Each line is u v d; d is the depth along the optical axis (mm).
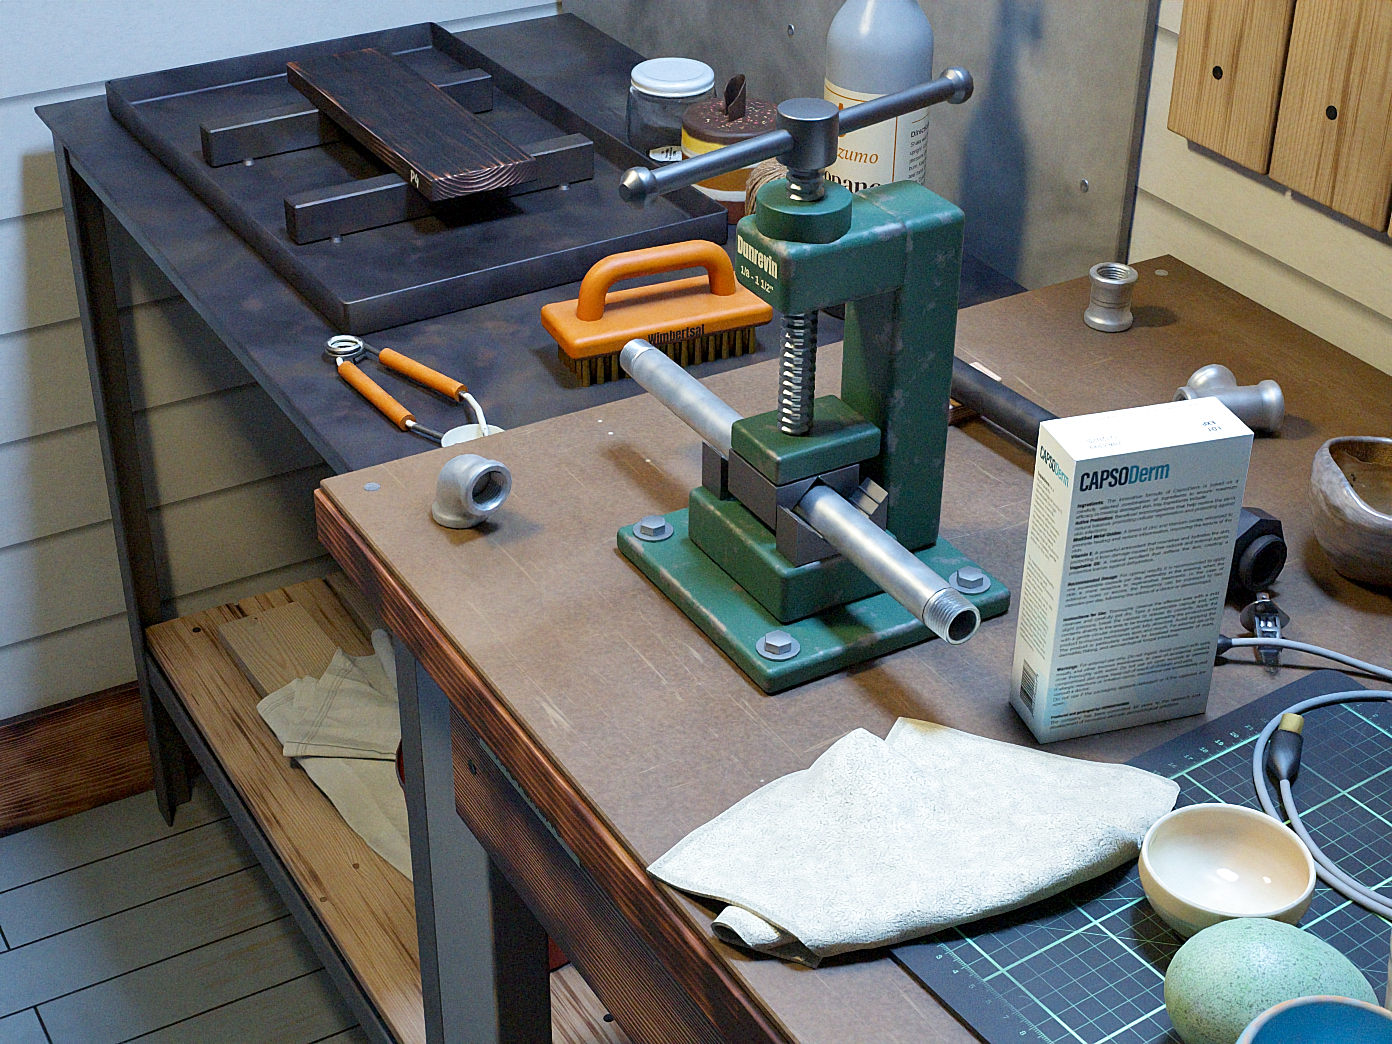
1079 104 1447
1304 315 1328
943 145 1599
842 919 833
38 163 1918
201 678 2064
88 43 1890
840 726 967
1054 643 927
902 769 908
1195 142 1346
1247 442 901
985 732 964
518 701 980
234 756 1960
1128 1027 802
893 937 834
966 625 941
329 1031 1994
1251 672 1007
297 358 1445
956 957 833
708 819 909
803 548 995
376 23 2028
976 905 839
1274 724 959
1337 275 1294
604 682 994
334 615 2161
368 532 1104
